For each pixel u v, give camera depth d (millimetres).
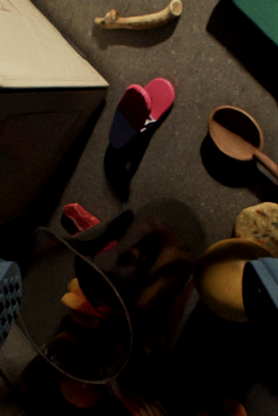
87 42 487
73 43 497
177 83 444
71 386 559
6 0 456
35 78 374
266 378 490
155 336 560
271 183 423
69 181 561
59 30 502
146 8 439
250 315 105
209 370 529
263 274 100
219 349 512
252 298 105
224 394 528
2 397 635
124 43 463
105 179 529
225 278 379
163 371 570
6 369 655
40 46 429
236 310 381
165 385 575
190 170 465
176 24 427
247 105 413
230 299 377
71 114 459
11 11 444
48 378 690
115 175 519
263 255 387
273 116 404
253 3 367
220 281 381
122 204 526
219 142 428
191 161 461
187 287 511
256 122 414
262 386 496
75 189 559
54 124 448
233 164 438
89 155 531
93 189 543
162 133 470
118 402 627
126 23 443
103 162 523
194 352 533
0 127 373
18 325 711
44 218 605
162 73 450
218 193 455
